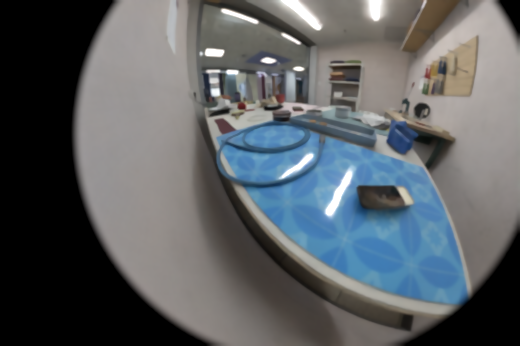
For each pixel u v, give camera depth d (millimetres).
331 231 65
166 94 148
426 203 67
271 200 93
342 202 94
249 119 378
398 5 473
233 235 214
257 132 264
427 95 730
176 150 161
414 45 804
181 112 289
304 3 818
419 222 51
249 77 5289
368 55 1770
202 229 100
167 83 154
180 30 207
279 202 92
